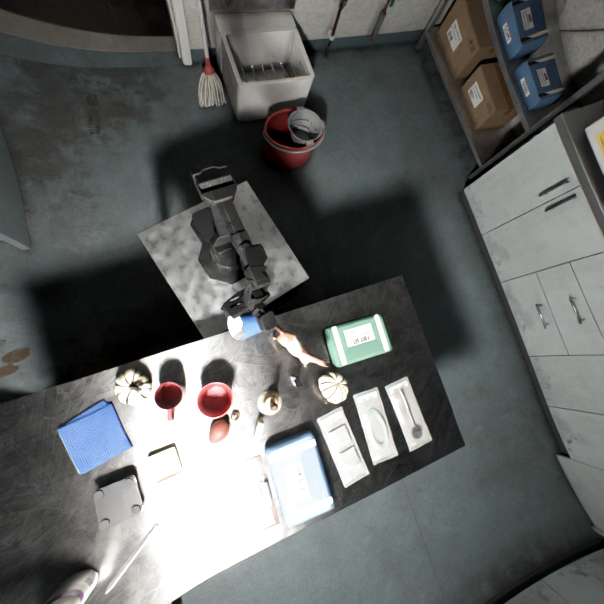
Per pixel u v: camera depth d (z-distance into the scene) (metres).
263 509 1.084
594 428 2.107
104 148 2.045
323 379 1.139
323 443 1.169
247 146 2.269
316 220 2.295
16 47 2.039
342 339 1.202
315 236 2.273
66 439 0.982
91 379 1.037
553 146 1.836
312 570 1.913
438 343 2.352
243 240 0.888
